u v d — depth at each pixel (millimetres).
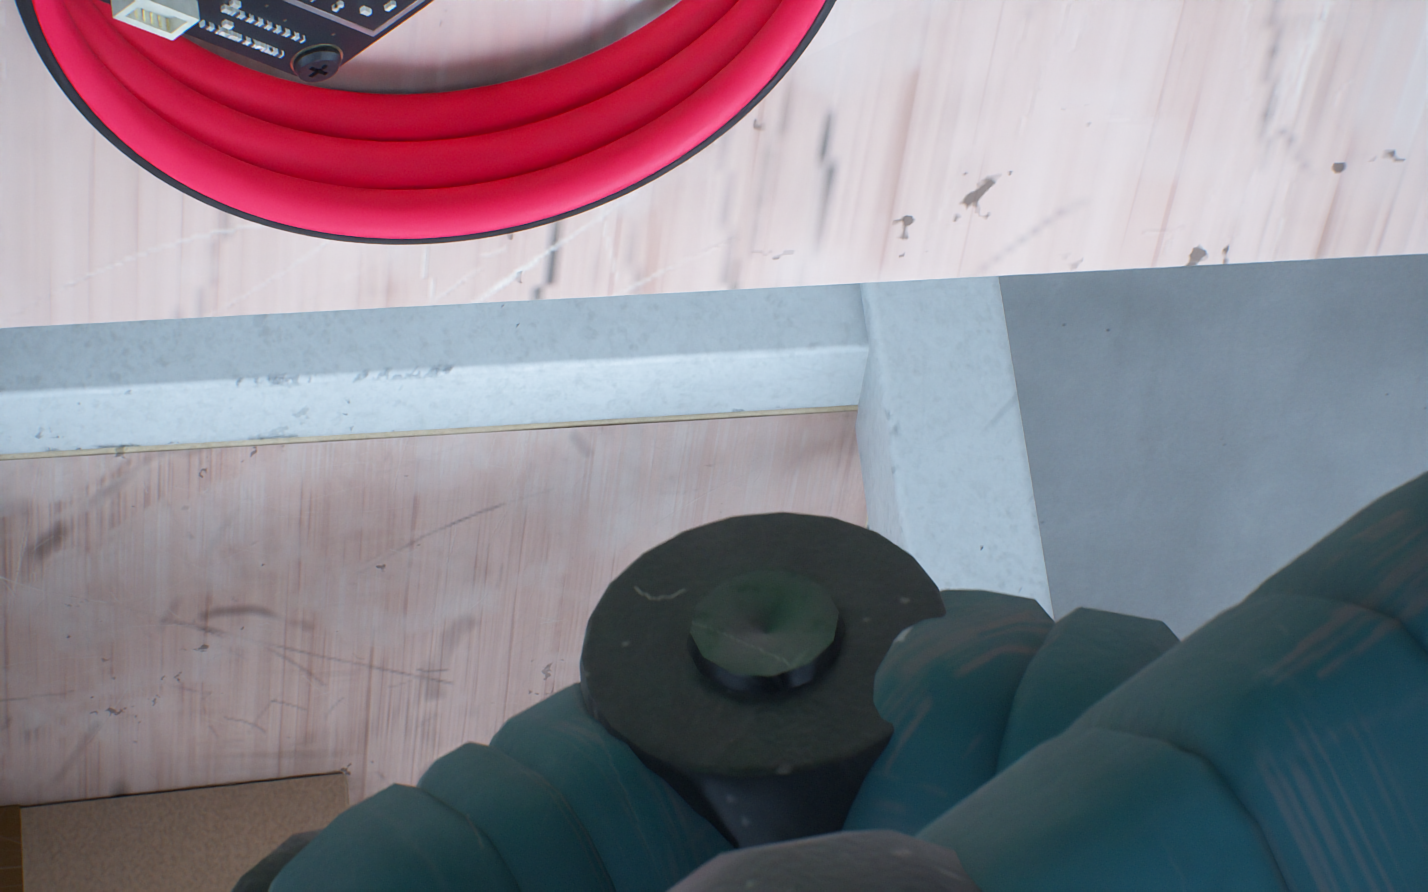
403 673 1631
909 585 166
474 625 1617
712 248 448
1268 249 462
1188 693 125
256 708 1633
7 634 1576
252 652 1607
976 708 159
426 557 1582
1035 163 446
